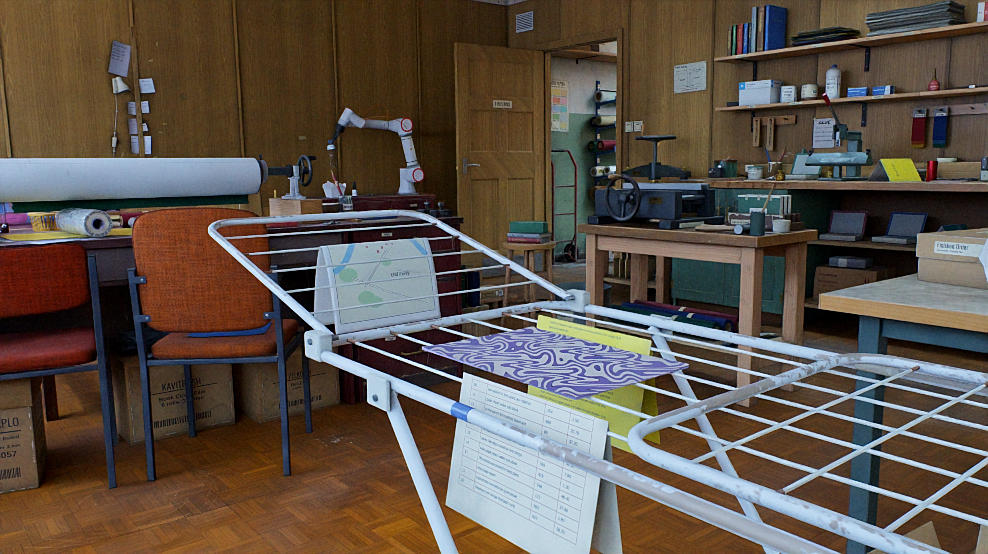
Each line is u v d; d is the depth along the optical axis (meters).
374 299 1.310
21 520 2.276
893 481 2.481
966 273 1.548
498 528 0.789
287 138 6.229
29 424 2.470
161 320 2.465
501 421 0.704
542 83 7.163
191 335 2.636
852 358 0.880
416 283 1.367
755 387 0.762
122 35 5.400
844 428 2.980
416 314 1.362
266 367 3.104
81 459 2.752
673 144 6.108
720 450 0.608
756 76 5.488
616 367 0.898
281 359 2.533
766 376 0.871
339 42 6.422
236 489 2.479
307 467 2.654
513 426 0.691
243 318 2.479
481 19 7.297
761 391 0.768
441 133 7.152
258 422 3.129
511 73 6.960
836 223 4.854
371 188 6.756
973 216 4.455
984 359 3.989
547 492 0.740
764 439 2.871
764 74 5.438
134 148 5.519
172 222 2.386
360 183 6.683
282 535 2.164
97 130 5.365
